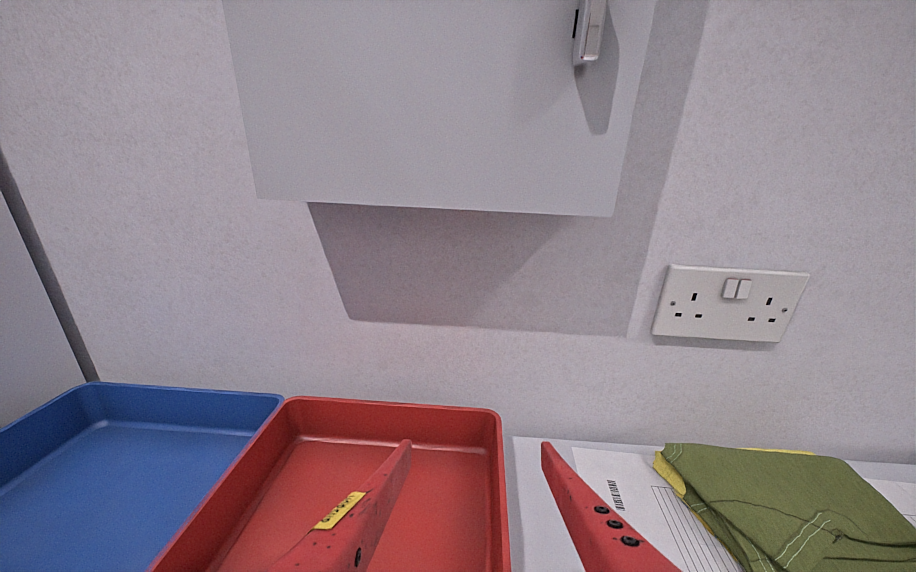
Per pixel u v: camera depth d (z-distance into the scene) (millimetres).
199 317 435
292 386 469
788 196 348
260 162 284
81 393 426
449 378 451
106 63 334
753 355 416
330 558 68
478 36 244
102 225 396
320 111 267
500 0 236
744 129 327
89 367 474
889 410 435
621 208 360
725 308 385
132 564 302
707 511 353
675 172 344
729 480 368
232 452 414
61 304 438
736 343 411
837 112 318
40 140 364
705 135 331
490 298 406
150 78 337
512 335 422
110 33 324
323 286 411
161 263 410
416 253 390
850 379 422
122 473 382
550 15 238
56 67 337
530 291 400
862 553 313
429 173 280
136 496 359
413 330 427
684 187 349
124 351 461
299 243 392
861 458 466
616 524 80
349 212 376
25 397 401
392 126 269
